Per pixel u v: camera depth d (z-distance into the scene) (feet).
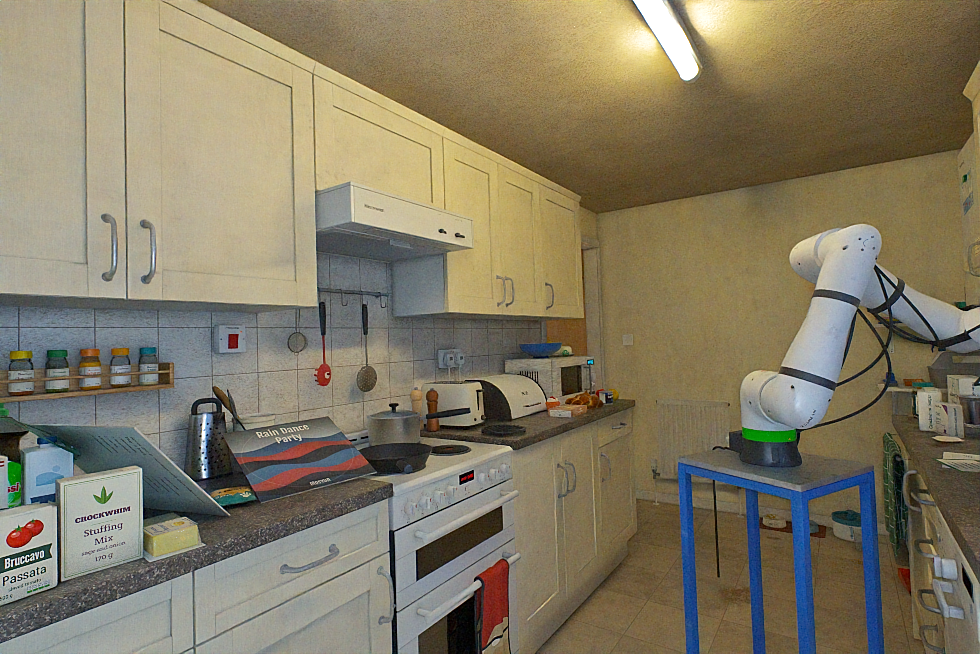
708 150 9.349
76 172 3.522
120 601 2.825
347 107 5.500
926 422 5.879
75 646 2.674
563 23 5.432
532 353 9.375
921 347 10.030
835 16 5.472
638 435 13.183
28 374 3.884
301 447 4.760
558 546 7.055
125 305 4.224
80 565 2.797
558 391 8.811
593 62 6.223
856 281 3.978
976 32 5.862
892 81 6.963
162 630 3.012
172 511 3.875
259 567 3.521
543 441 6.844
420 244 6.116
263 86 4.720
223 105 4.400
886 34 5.841
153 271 3.749
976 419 5.957
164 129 4.001
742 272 11.838
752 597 5.405
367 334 6.648
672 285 12.728
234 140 4.467
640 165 10.045
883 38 5.920
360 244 5.945
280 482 4.249
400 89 6.721
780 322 11.397
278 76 4.825
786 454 4.506
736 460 4.779
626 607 7.904
